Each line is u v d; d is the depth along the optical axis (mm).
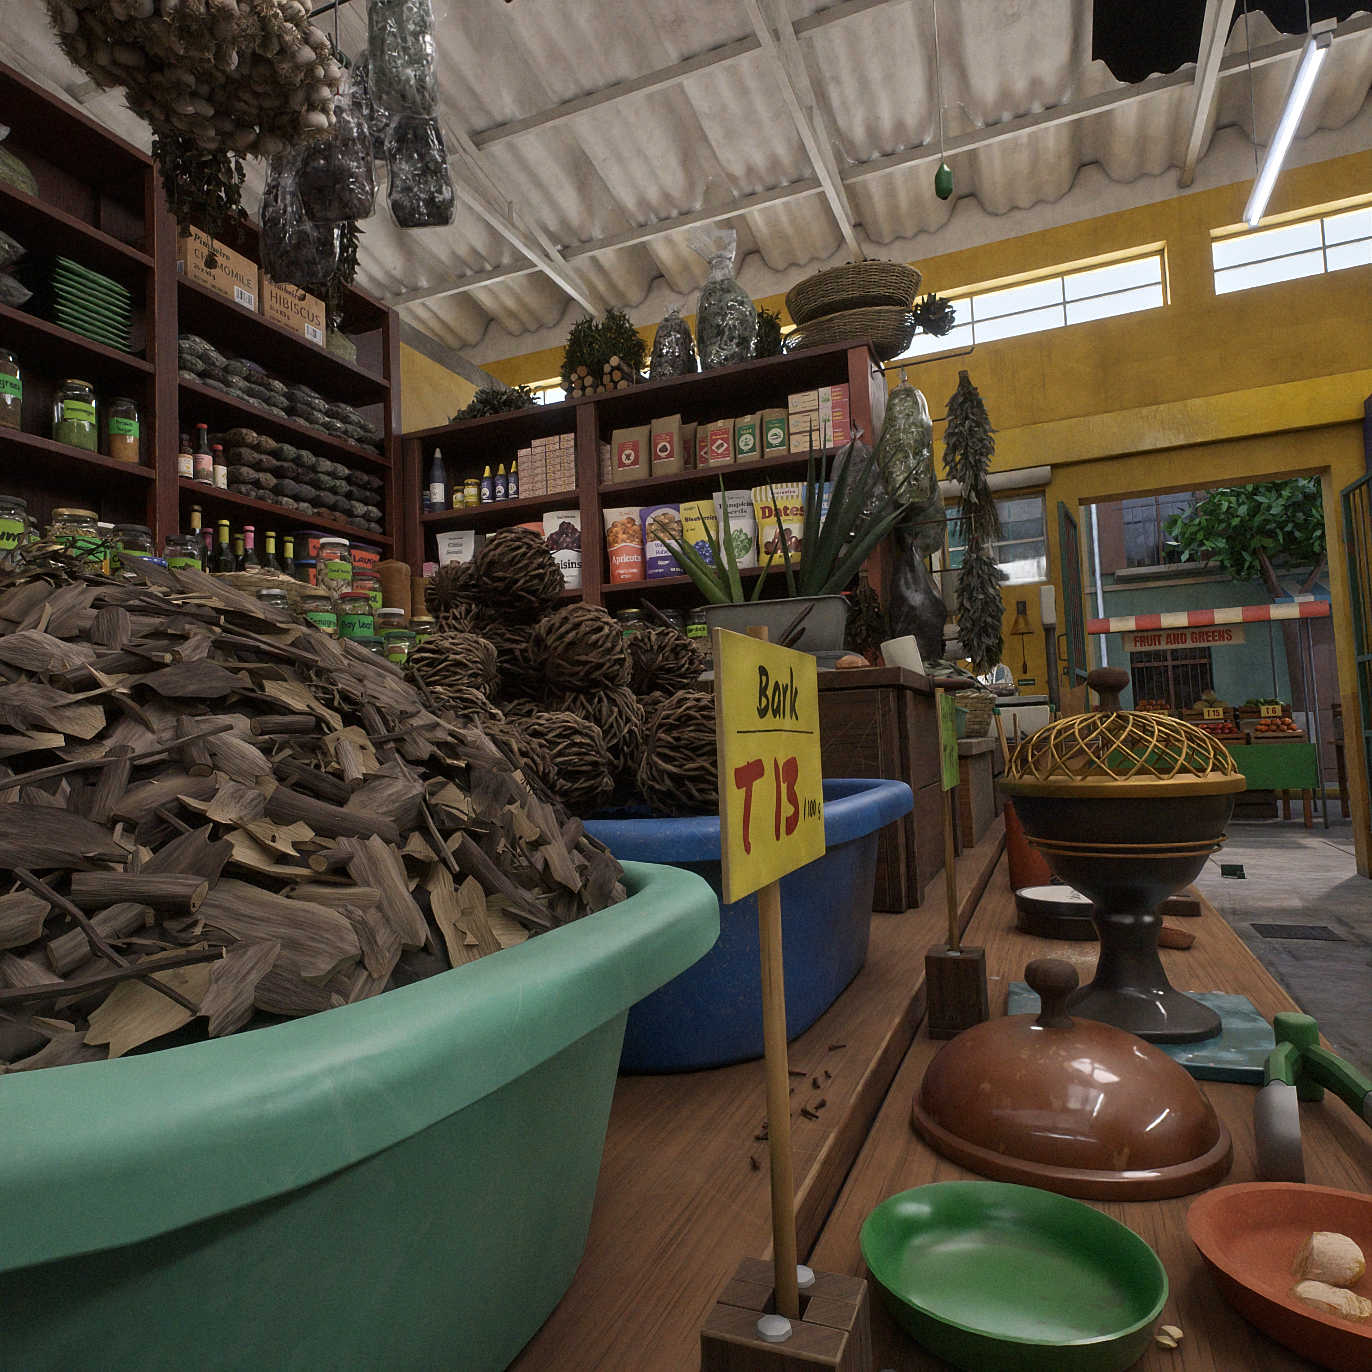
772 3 4764
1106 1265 311
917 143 5831
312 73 1494
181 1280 159
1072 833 544
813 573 2123
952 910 586
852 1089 445
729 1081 462
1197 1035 527
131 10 1301
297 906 192
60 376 2917
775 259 6911
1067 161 5997
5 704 207
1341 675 5657
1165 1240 343
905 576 3137
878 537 2061
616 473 3610
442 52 5335
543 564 647
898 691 919
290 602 2006
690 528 3497
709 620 2148
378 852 218
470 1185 219
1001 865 1305
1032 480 6148
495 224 6058
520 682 650
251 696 239
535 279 7381
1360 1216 324
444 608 703
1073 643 5416
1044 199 6298
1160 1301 271
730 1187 353
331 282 2134
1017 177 6110
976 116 5672
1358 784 5482
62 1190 125
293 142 1650
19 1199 123
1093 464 6104
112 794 191
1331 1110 451
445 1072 166
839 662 979
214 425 3380
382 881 215
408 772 258
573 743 516
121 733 211
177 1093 136
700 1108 429
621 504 3812
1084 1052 413
